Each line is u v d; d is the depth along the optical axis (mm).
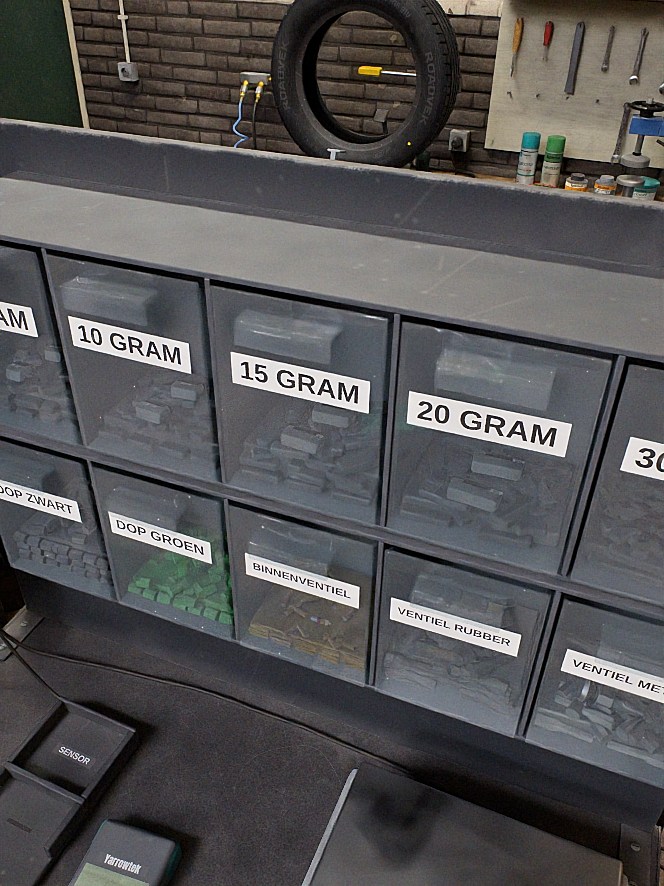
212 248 479
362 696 821
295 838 758
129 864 704
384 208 514
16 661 928
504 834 660
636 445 399
